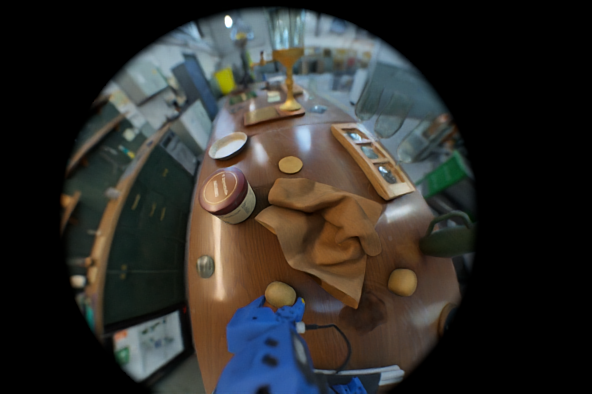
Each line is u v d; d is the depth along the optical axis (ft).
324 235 0.631
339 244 0.531
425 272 0.392
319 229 0.623
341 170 0.780
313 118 1.133
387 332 0.344
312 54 11.142
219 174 0.634
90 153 1.440
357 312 0.439
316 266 0.566
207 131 7.140
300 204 0.569
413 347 0.248
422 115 4.640
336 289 0.460
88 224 1.504
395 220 0.564
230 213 0.600
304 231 0.573
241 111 1.594
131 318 1.436
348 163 0.795
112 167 2.257
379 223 0.586
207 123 7.163
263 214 0.643
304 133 1.024
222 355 0.453
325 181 0.768
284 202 0.607
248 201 0.659
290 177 0.832
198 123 5.859
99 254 1.254
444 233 0.297
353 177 0.740
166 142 3.547
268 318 0.260
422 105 3.890
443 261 0.363
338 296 0.430
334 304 0.487
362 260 0.529
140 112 3.010
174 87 4.848
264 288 0.589
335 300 0.494
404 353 0.253
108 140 1.944
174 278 3.213
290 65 0.719
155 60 2.724
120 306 1.311
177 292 3.107
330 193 0.507
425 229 0.479
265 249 0.672
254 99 1.806
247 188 0.618
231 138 1.179
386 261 0.498
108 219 1.697
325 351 0.392
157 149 3.120
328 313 0.475
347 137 0.804
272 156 0.954
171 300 2.756
